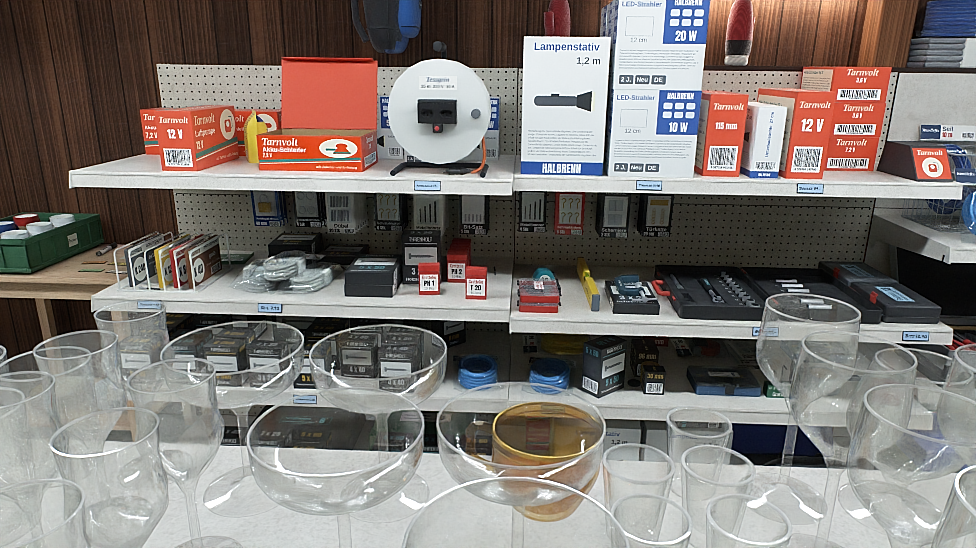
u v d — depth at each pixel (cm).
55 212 257.0
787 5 222.3
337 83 200.9
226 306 191.1
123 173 181.4
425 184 177.5
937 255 190.3
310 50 234.3
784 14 223.1
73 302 267.9
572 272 228.0
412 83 174.6
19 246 216.0
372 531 46.1
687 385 205.5
